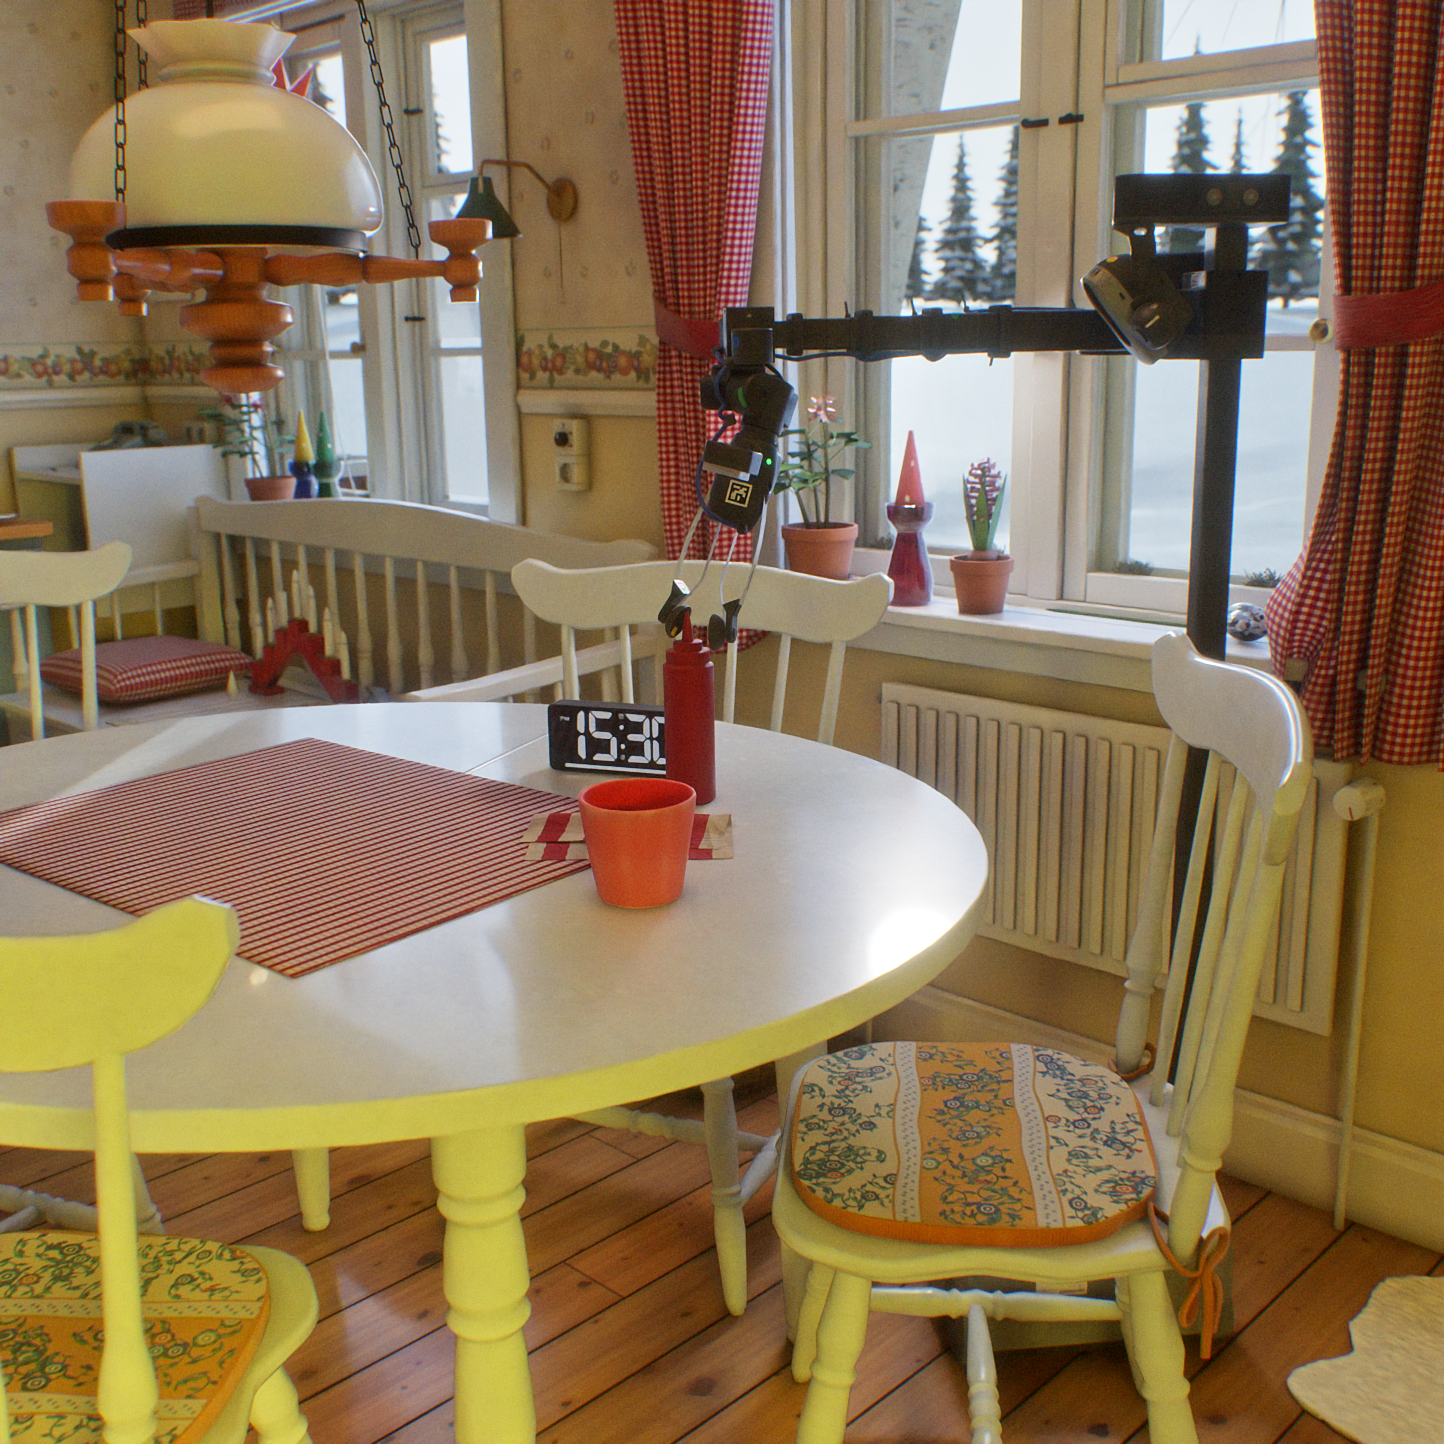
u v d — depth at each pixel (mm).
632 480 3065
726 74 2557
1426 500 1936
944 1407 1874
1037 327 1767
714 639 1680
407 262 1583
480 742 2012
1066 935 2465
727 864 1525
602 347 3058
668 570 2368
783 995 1216
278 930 1363
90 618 2733
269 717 2168
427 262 1589
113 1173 963
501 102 3118
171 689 3600
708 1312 2068
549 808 1711
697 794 1716
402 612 3699
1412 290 1828
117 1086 946
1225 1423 1836
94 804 1754
